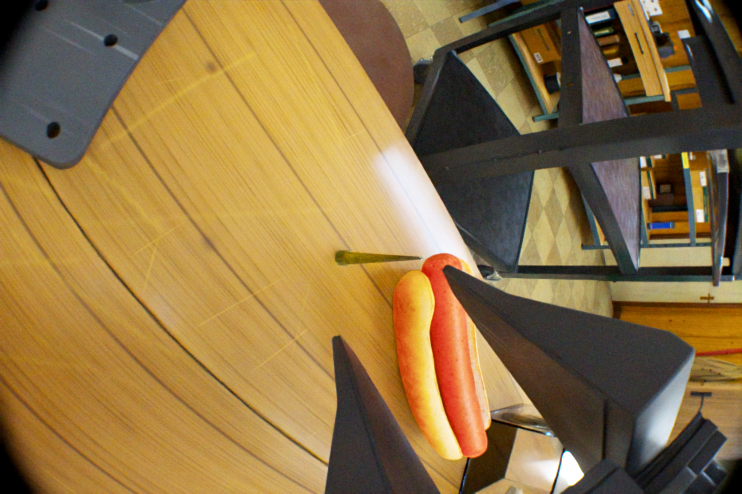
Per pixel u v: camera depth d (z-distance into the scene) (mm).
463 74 1190
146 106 120
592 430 71
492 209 1260
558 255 2120
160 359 123
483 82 1631
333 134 179
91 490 93
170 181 128
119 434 107
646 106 1828
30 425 82
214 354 138
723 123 384
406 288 174
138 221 120
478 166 792
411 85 574
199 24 131
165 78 124
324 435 171
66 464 89
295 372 163
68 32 85
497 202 1284
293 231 165
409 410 210
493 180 1272
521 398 303
